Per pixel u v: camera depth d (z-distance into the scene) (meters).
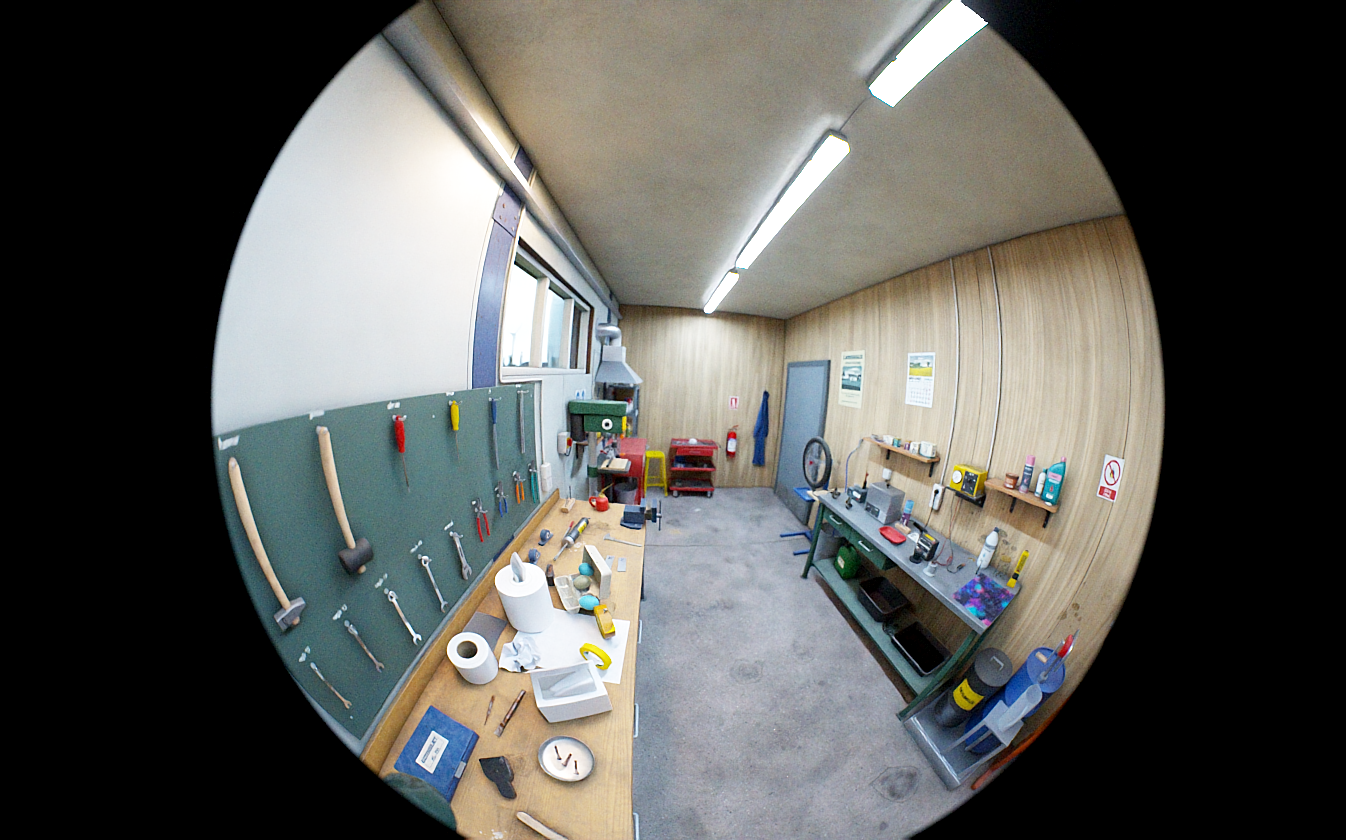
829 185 1.020
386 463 0.409
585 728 0.373
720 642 1.527
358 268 0.259
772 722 0.825
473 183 0.583
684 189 1.264
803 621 1.669
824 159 0.770
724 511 3.717
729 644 1.505
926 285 1.517
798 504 3.526
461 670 0.363
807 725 0.752
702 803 0.322
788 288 2.813
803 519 3.326
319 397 0.202
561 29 0.216
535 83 0.423
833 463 2.889
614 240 1.934
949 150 0.432
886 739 0.445
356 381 0.321
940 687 0.600
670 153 0.959
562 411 1.982
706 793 0.387
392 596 0.297
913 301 1.690
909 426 1.787
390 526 0.386
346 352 0.278
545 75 0.400
